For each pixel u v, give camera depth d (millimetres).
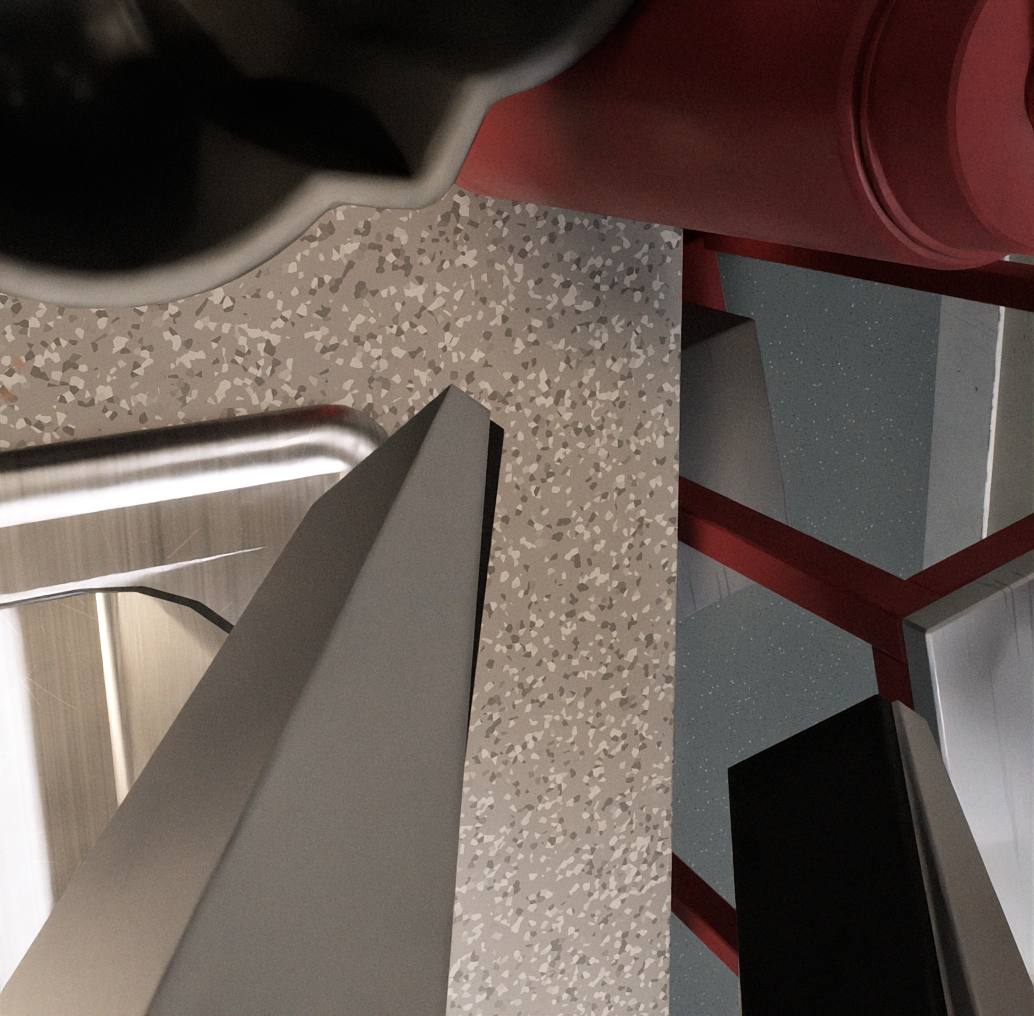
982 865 100
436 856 64
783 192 203
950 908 93
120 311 307
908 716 107
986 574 564
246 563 331
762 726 1654
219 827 60
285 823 60
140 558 320
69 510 310
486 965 394
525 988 402
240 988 53
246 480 326
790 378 1550
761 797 112
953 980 90
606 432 369
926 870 96
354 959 58
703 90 213
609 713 391
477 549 83
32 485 304
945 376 1627
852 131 185
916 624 543
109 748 515
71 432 309
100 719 511
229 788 63
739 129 206
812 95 189
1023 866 594
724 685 1614
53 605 493
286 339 325
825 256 1043
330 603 74
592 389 364
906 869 96
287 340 325
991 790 574
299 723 64
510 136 278
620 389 367
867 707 108
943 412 1638
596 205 270
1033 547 577
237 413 324
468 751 374
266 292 320
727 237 1156
